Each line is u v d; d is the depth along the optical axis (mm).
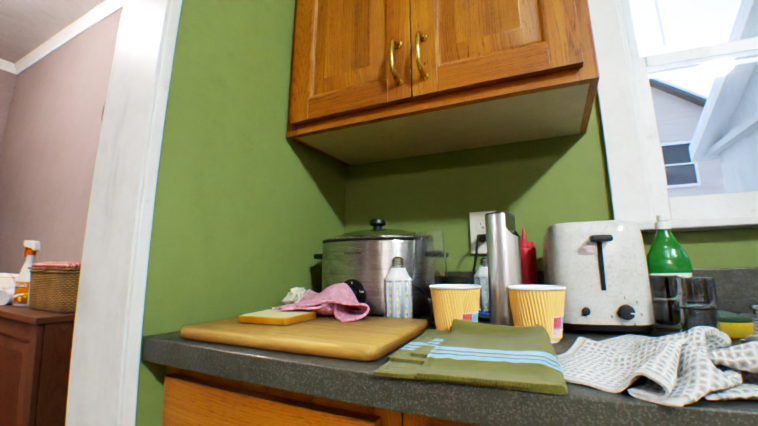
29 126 2524
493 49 717
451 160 1058
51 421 1060
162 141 627
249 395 483
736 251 741
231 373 469
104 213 619
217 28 757
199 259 679
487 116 812
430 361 386
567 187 912
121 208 597
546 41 667
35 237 2172
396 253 776
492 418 328
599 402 294
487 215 642
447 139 961
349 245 803
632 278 560
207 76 726
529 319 519
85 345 584
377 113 824
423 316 811
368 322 618
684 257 683
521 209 952
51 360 1081
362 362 425
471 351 409
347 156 1106
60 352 1106
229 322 611
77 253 1898
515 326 545
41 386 1048
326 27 913
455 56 749
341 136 934
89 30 2326
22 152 2504
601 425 291
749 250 731
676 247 694
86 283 611
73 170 2075
